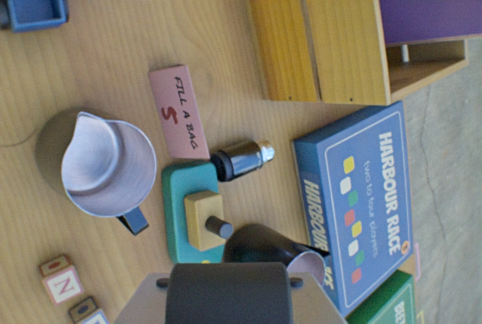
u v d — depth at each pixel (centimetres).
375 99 37.3
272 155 49.0
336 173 54.0
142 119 41.9
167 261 45.6
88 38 37.3
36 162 34.8
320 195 53.4
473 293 313.4
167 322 9.2
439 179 242.3
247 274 10.3
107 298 41.4
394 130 61.8
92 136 38.7
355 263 59.4
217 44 46.5
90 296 39.9
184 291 9.7
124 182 36.9
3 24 30.5
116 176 39.5
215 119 47.5
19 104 34.1
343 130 53.9
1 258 34.3
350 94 39.6
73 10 36.1
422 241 238.0
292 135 55.6
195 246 42.3
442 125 236.8
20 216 35.2
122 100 40.3
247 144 47.3
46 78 35.4
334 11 37.6
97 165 39.3
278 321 9.3
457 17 42.4
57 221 37.4
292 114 55.2
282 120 54.2
